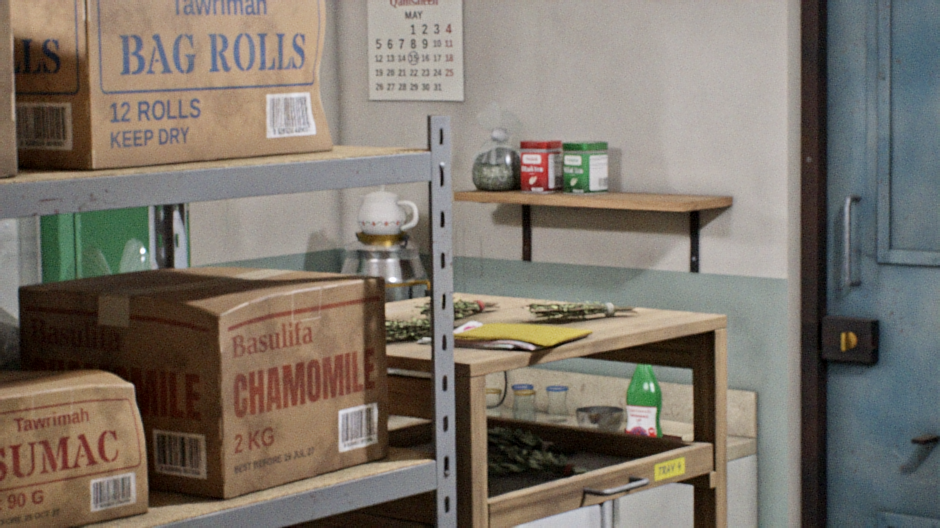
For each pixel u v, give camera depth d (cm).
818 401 481.5
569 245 514.1
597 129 506.0
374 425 268.0
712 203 478.0
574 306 310.9
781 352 479.7
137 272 277.3
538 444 325.2
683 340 317.8
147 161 239.7
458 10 528.5
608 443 324.7
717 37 483.2
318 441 259.6
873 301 475.0
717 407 315.1
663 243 497.1
